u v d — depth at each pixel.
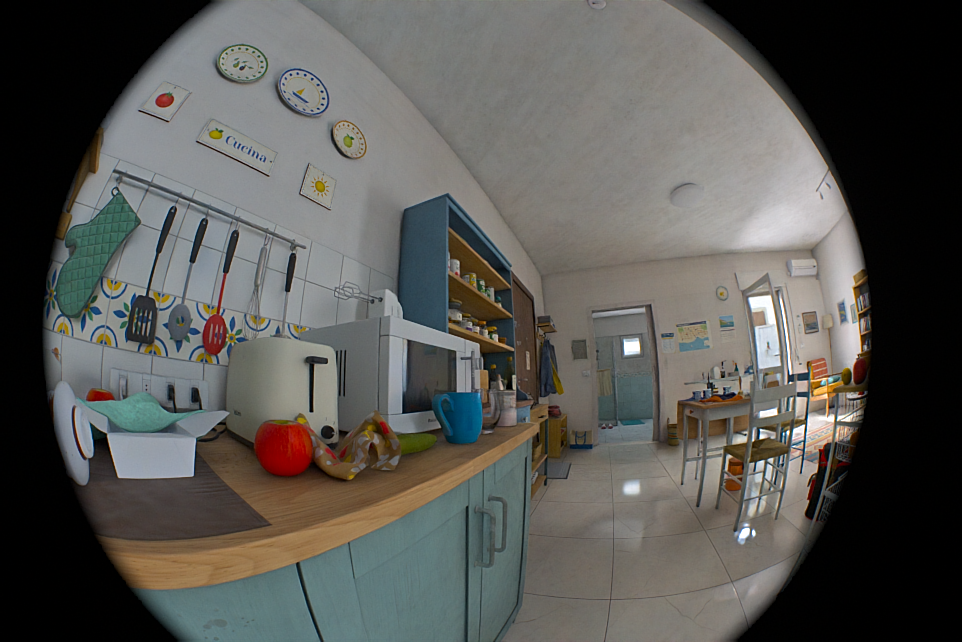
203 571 0.085
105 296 0.276
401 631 0.248
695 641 0.253
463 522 0.438
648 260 3.806
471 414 0.568
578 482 2.369
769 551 0.430
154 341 0.408
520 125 1.723
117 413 0.171
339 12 0.726
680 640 0.307
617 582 0.830
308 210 0.867
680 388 3.340
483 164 2.185
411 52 1.109
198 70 0.339
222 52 0.372
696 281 3.394
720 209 2.182
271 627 0.114
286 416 0.379
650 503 1.578
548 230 3.247
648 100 1.231
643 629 0.467
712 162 1.573
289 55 0.658
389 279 1.237
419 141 1.573
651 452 2.931
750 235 2.454
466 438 0.562
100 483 0.071
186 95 0.346
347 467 0.301
